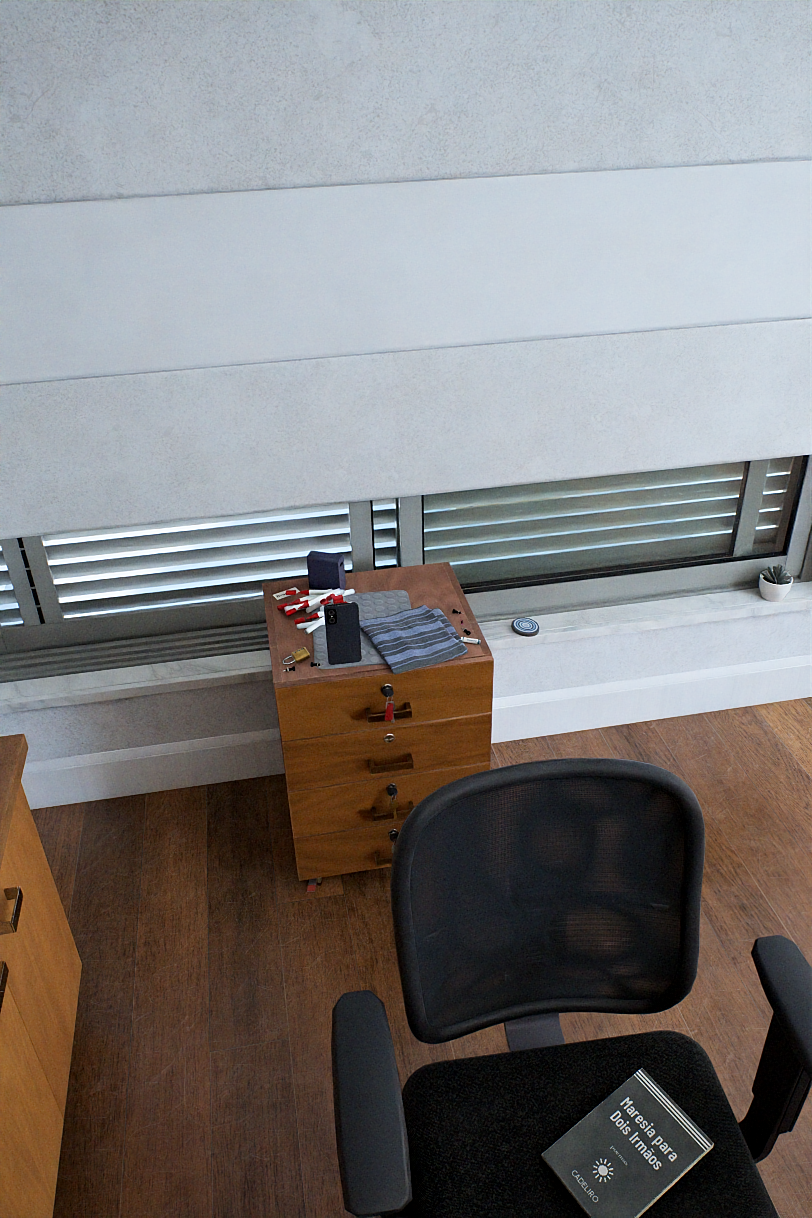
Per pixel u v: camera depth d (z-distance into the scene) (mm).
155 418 2035
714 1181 1228
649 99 1875
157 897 2288
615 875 1361
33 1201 1471
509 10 1747
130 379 1981
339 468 2177
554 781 1295
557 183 1929
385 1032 1167
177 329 1945
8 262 1819
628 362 2168
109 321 1911
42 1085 1596
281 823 2488
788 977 1215
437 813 1243
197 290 1911
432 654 1993
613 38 1804
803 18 1846
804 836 2397
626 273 2056
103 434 2033
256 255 1896
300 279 1937
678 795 1271
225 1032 1976
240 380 2025
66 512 2111
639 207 1985
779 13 1833
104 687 2402
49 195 1770
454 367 2098
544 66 1808
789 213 2051
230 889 2303
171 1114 1828
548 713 2716
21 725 2424
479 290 2017
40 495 2079
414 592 2229
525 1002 1454
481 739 2104
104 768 2528
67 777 2521
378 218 1901
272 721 2567
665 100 1881
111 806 2559
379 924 2202
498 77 1804
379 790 2129
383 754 2074
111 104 1711
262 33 1695
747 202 2021
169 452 2082
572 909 1375
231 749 2573
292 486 2179
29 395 1960
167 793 2597
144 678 2431
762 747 2690
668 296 2101
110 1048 1951
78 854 2413
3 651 2521
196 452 2093
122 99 1710
